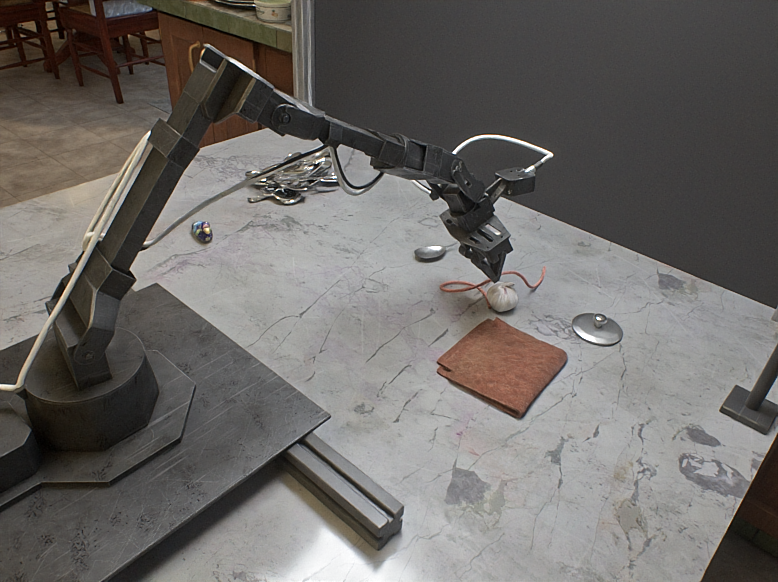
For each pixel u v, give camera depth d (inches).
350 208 49.77
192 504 25.06
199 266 42.02
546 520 27.42
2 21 142.36
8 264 41.06
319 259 43.49
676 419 32.79
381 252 44.65
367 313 38.78
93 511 24.59
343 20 56.78
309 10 58.33
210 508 27.04
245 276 41.35
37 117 137.03
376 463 29.45
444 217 38.11
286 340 36.30
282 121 24.36
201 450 27.26
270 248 44.32
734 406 33.13
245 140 59.73
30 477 25.30
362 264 43.26
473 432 31.32
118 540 23.64
